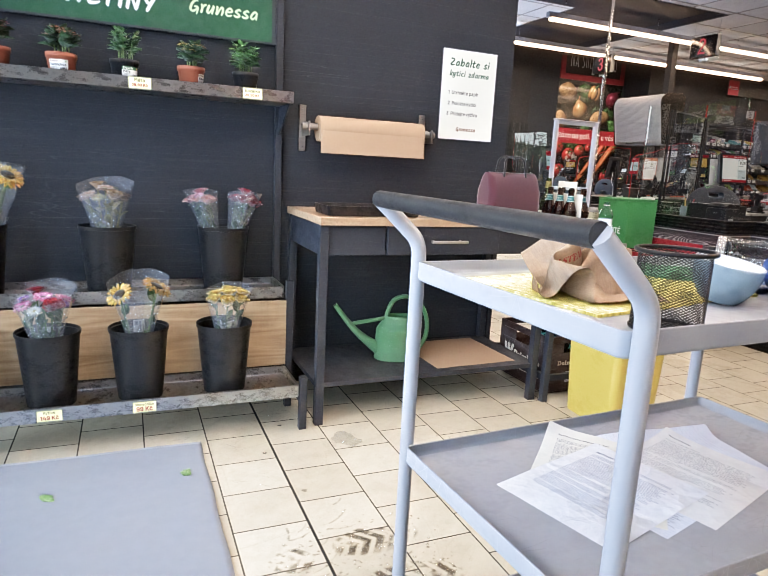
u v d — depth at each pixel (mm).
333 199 2858
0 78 2115
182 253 2645
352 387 2933
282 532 1760
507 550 814
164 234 2601
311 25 2659
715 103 11840
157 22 2407
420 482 2081
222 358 2292
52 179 2399
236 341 2297
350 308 3005
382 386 2967
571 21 7421
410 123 2808
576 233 564
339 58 2735
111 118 2435
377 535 1770
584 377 2674
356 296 3005
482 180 2673
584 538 863
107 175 2471
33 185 2378
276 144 2673
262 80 2627
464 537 1782
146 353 2178
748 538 884
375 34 2775
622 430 626
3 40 2247
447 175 3062
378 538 1756
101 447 2207
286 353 2613
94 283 2339
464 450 1114
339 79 2754
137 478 2000
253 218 2733
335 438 2379
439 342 3125
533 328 2829
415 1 2816
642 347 601
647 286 580
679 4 6987
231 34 2520
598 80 11367
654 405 1343
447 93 2962
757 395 3122
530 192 2701
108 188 2279
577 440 1175
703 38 7690
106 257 2312
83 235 2298
